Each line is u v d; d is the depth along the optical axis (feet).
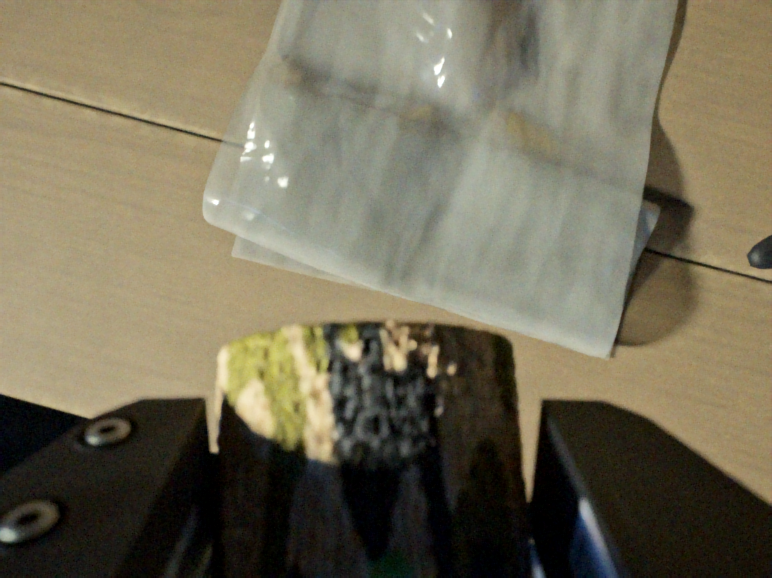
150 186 0.905
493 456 0.298
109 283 0.906
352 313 0.890
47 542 0.221
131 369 0.903
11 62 0.917
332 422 0.276
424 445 0.276
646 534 0.228
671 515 0.238
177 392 0.899
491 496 0.289
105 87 0.908
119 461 0.265
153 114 0.907
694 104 0.872
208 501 0.322
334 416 0.277
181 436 0.283
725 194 0.868
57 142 0.913
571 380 0.874
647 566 0.213
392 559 0.259
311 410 0.279
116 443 0.276
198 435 0.303
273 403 0.290
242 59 0.902
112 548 0.218
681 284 0.869
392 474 0.269
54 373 0.908
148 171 0.906
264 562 0.272
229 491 0.298
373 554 0.259
